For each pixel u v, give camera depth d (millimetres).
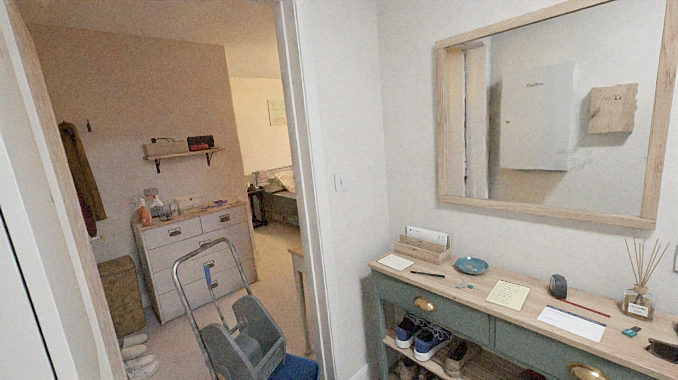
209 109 2979
